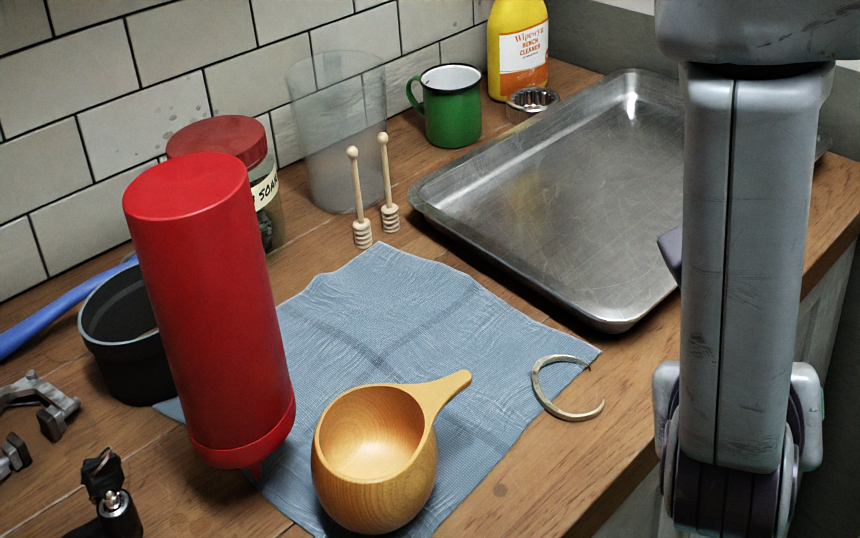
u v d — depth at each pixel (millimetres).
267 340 510
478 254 805
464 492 569
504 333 707
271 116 963
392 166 991
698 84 218
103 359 644
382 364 684
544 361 664
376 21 1036
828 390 1075
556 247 813
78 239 835
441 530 546
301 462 602
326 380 674
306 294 776
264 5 910
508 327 714
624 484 590
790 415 362
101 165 829
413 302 756
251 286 486
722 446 266
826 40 205
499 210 880
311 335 725
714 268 237
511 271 768
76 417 657
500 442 606
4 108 741
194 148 776
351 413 582
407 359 689
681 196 881
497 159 952
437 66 1048
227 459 523
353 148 793
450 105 989
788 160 213
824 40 205
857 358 1022
